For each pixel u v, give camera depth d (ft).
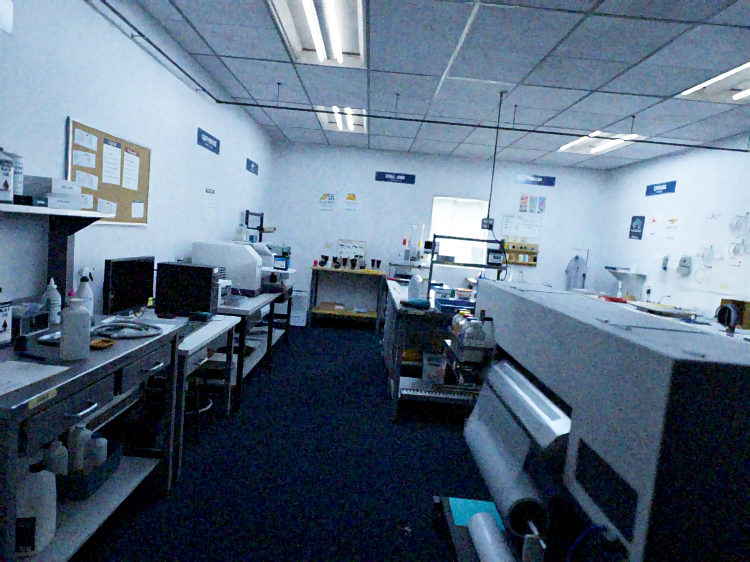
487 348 6.988
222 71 13.752
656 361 3.148
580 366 4.215
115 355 5.758
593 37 9.454
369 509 8.149
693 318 14.264
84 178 8.452
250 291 13.305
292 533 7.320
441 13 9.032
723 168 16.099
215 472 8.888
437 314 11.620
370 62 11.940
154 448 8.616
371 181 23.946
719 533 3.021
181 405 8.269
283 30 10.622
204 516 7.540
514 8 8.584
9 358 5.290
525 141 19.108
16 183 6.276
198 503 7.870
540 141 18.867
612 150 19.250
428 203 24.035
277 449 10.032
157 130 11.157
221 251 13.206
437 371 13.328
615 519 3.472
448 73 12.201
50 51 7.363
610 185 23.689
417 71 12.272
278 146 23.805
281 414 11.923
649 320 4.703
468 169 23.873
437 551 7.210
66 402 4.967
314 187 23.984
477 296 8.276
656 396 3.115
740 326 14.332
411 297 12.874
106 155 9.070
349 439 10.840
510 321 6.314
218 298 11.513
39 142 7.305
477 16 9.013
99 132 8.782
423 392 12.322
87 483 6.588
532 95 13.338
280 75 13.610
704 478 2.988
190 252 13.934
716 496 2.999
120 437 9.923
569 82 12.066
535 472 10.066
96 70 8.583
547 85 12.432
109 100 9.079
